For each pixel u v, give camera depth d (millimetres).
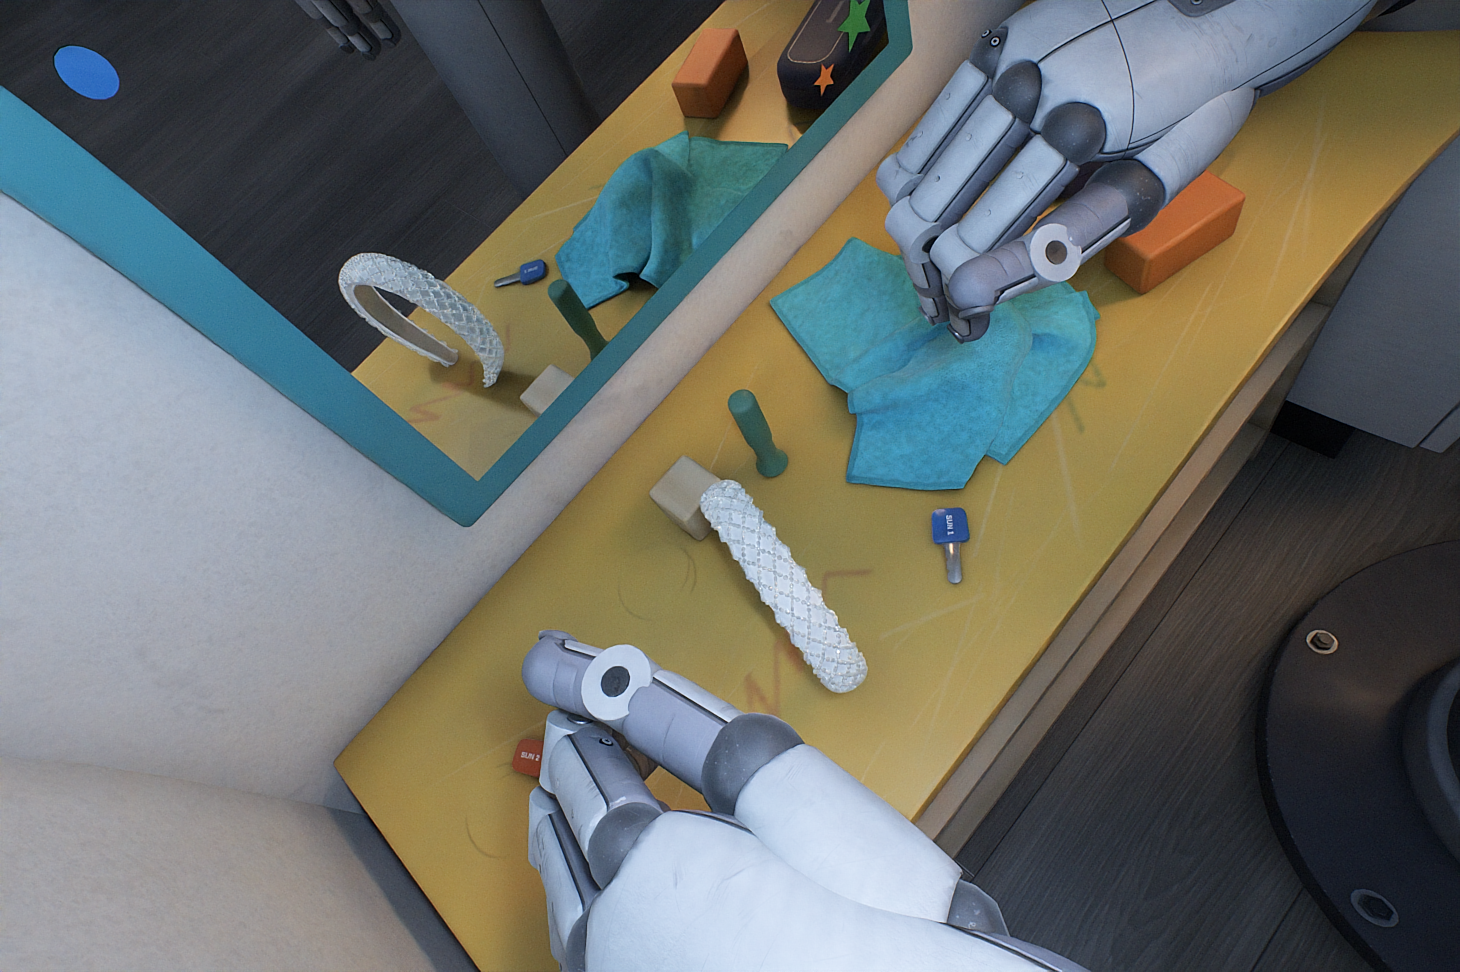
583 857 198
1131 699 975
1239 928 854
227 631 501
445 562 603
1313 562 983
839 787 166
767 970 143
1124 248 574
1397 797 831
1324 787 847
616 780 188
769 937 145
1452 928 789
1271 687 898
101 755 484
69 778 462
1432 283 768
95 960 382
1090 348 580
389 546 558
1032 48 270
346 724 615
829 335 653
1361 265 792
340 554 533
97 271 363
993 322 564
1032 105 270
